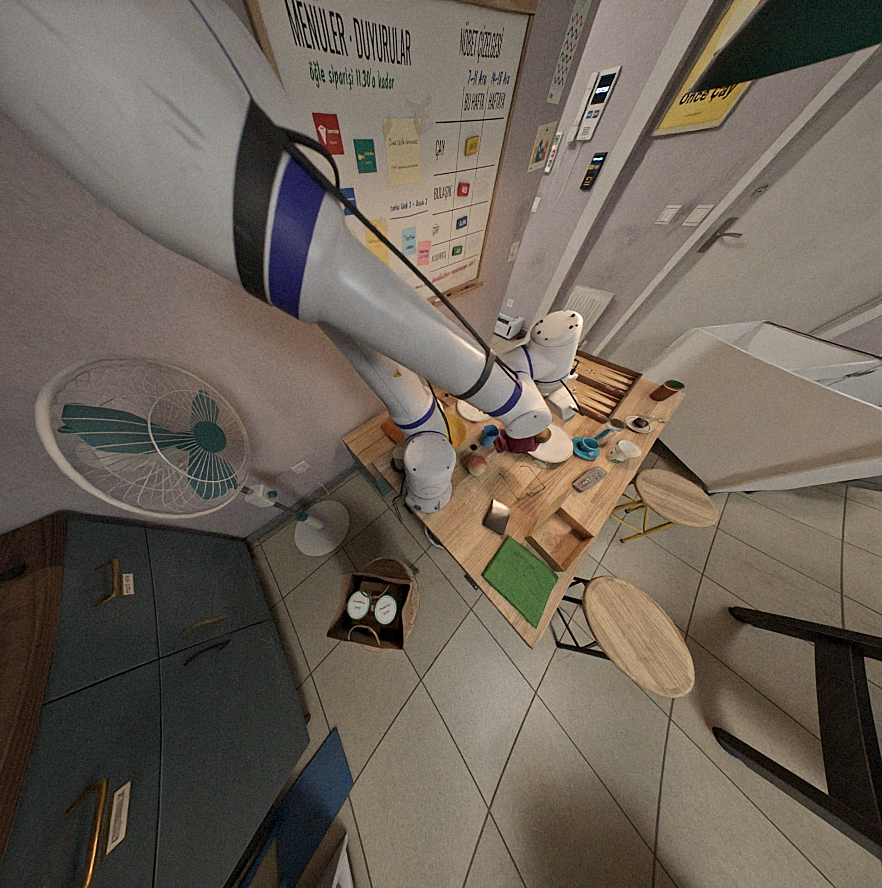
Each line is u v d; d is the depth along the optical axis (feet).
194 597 2.711
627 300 6.506
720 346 4.550
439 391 5.137
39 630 1.759
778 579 4.263
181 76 0.490
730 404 4.455
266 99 0.757
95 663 1.850
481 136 2.726
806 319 5.199
